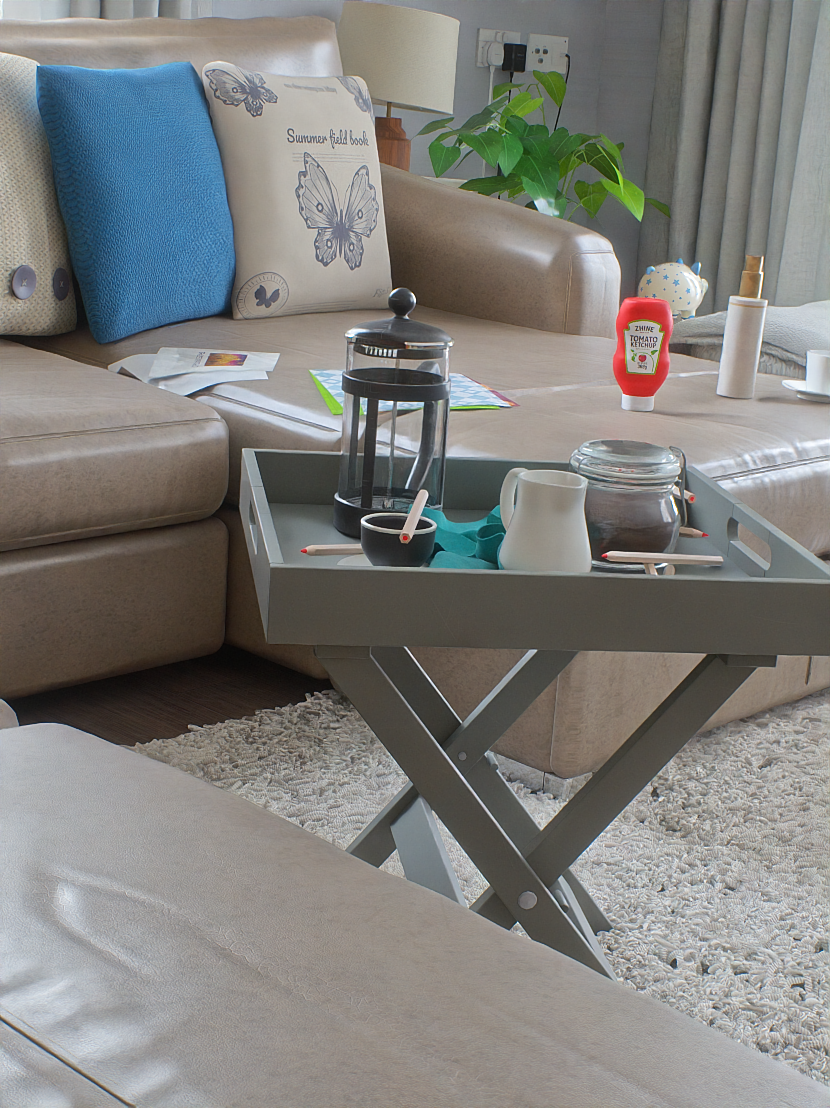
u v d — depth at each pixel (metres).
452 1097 0.767
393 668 1.757
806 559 1.459
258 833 1.043
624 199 3.872
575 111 4.508
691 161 4.225
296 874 0.992
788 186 4.075
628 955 1.795
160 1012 0.815
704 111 4.209
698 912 1.895
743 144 4.114
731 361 2.667
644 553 1.532
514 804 1.812
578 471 1.569
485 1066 0.796
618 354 2.506
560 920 1.472
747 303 2.640
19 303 2.667
